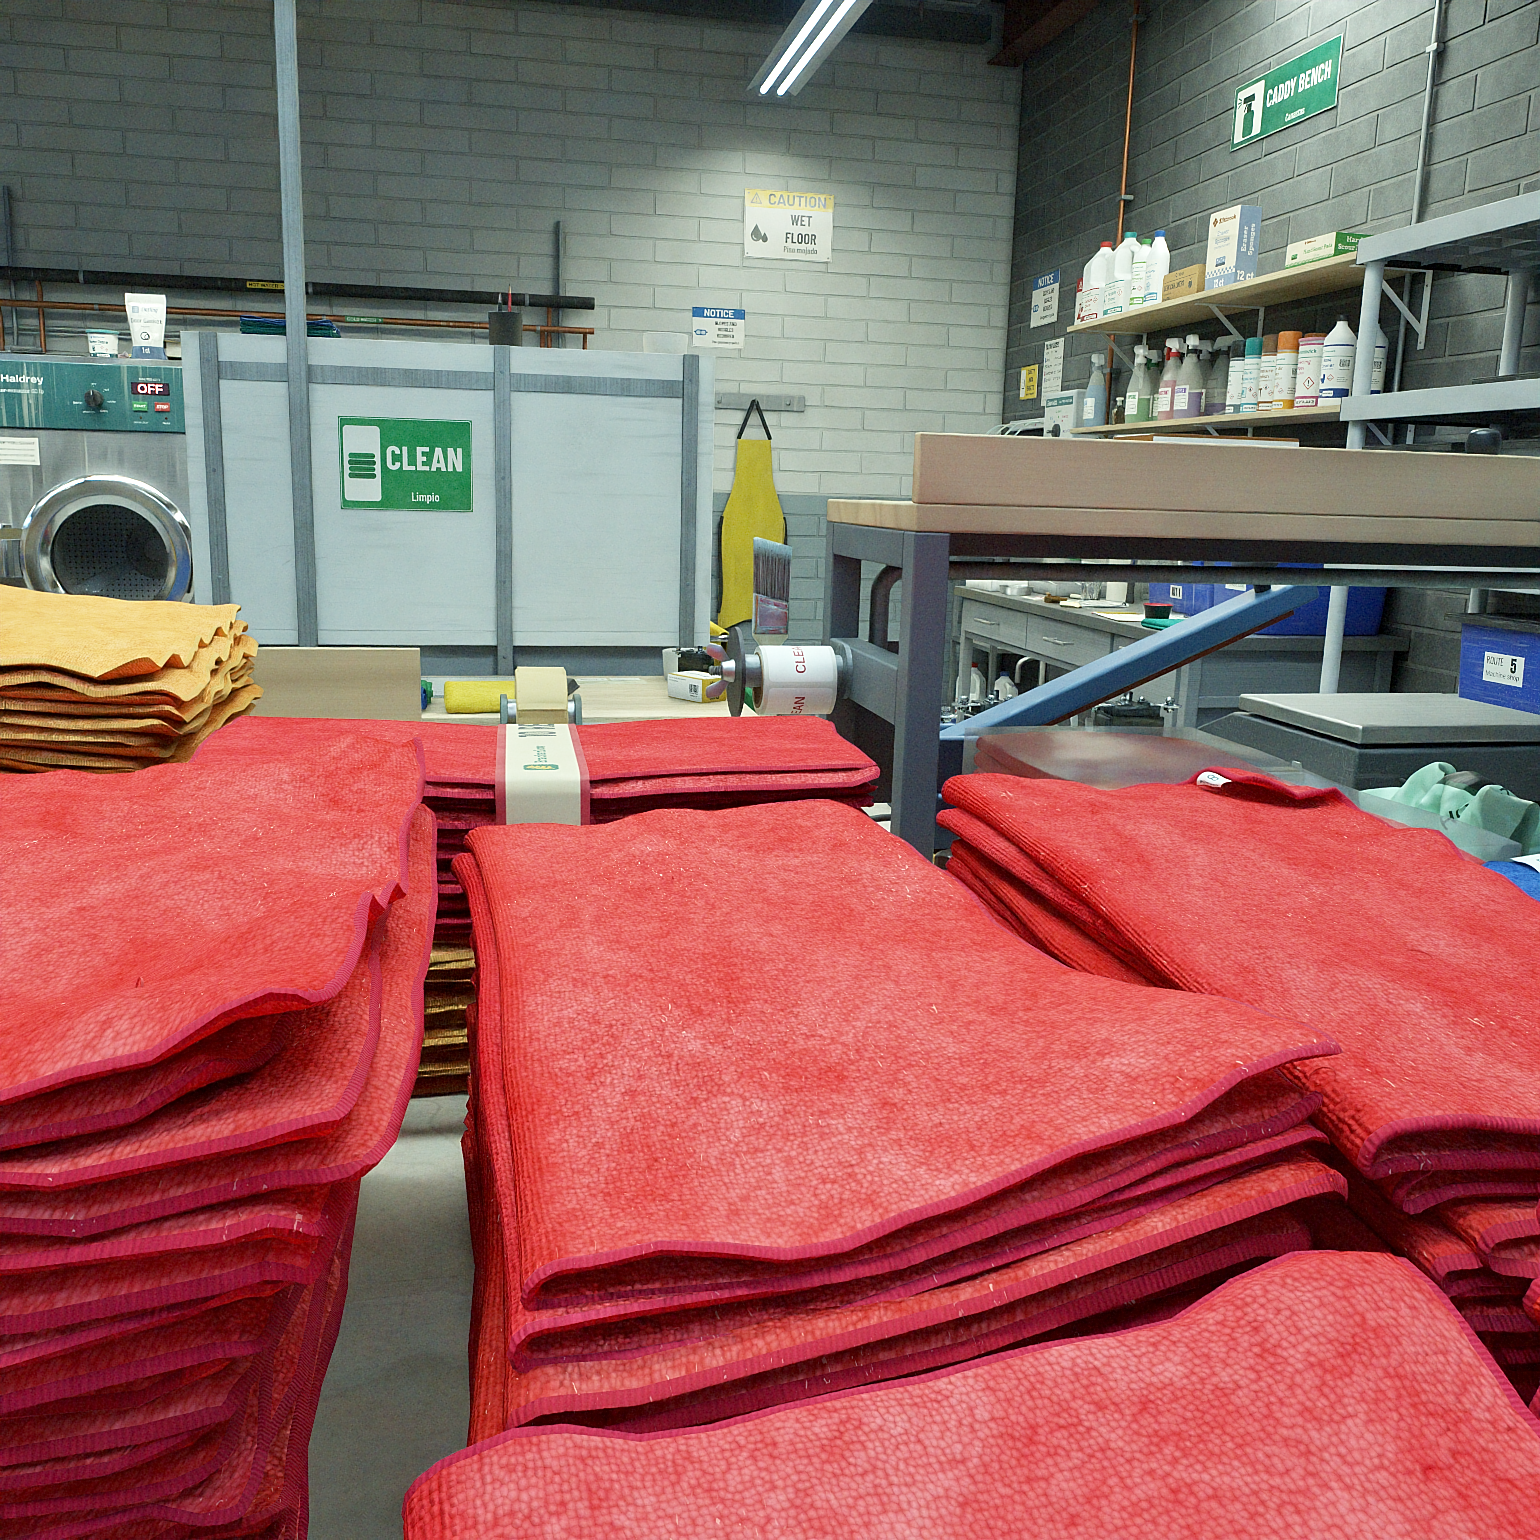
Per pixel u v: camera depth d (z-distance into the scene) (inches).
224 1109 10.75
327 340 120.99
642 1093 14.77
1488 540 38.09
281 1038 12.01
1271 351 159.00
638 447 128.23
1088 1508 9.30
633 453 128.25
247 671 43.74
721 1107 14.36
